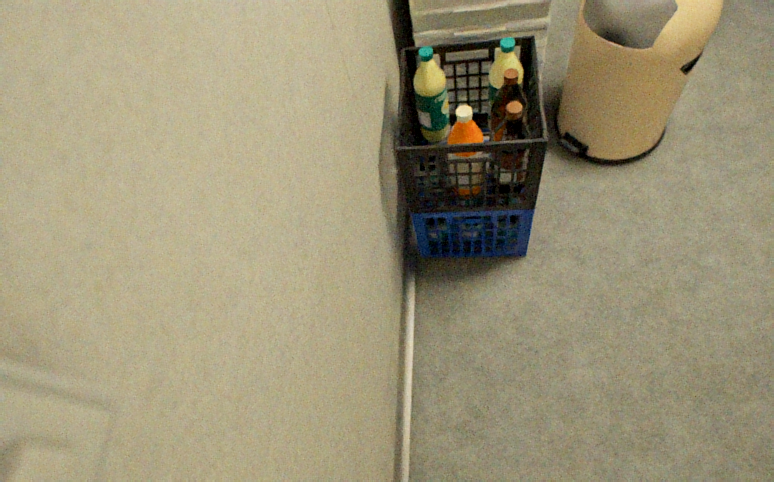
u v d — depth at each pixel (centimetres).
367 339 105.0
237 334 47.5
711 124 167.1
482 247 154.2
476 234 153.5
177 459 37.4
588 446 129.7
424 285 160.0
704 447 124.7
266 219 55.0
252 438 50.0
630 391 133.9
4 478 18.2
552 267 154.5
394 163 148.4
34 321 25.5
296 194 64.7
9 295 24.2
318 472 70.4
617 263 151.1
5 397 18.8
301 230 66.2
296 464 62.0
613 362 138.1
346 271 89.1
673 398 131.1
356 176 98.8
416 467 135.4
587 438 130.6
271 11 57.7
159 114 36.3
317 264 72.7
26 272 25.1
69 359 27.6
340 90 88.1
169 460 36.4
